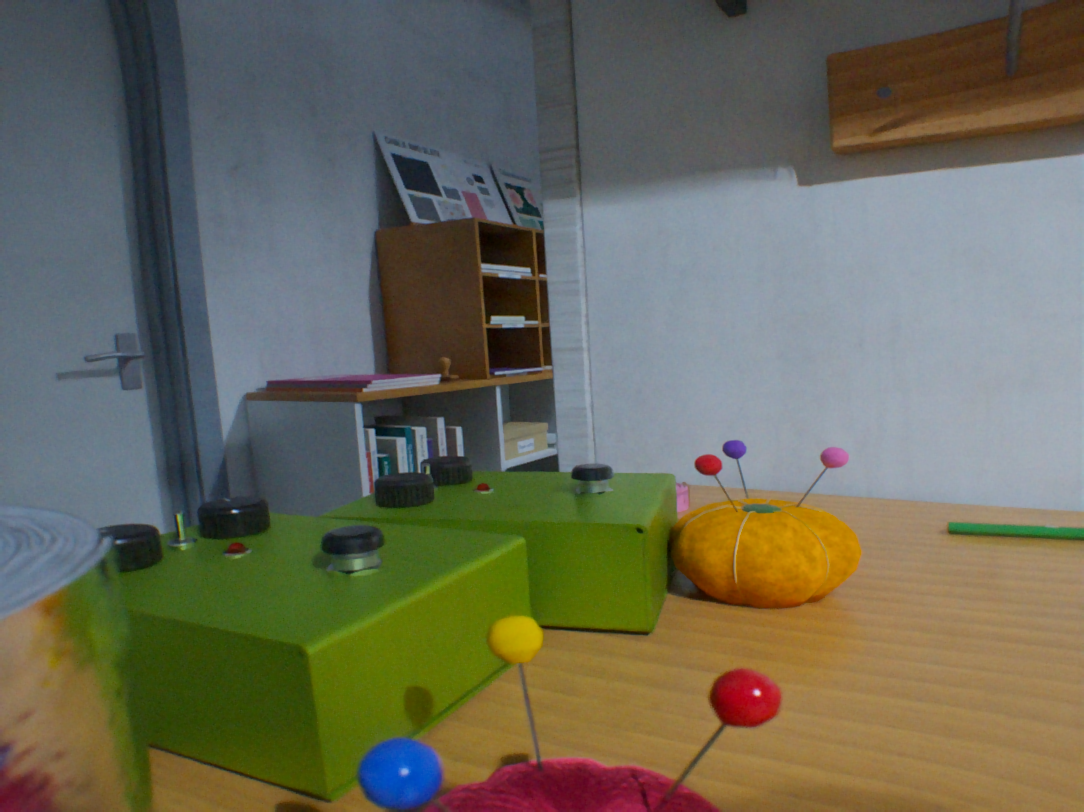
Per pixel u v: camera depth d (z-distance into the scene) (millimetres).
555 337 561
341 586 198
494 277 2025
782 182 469
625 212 524
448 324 2000
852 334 462
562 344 559
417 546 233
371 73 2059
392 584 198
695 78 486
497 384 1982
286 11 1813
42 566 87
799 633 257
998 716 195
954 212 425
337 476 1629
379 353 2106
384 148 2073
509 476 344
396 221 2155
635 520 256
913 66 406
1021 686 211
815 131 455
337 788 168
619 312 537
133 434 1612
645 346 531
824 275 465
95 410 1542
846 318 462
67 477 1496
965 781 168
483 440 2036
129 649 98
